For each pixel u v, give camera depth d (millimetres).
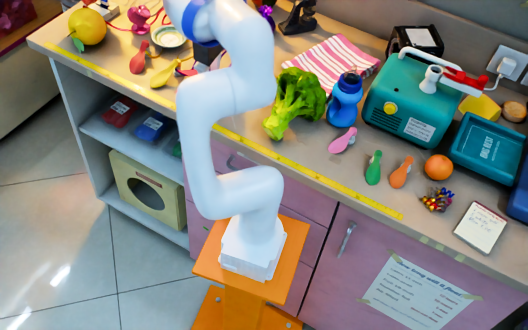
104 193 1947
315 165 1108
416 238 1038
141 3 1435
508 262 992
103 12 1354
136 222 2000
